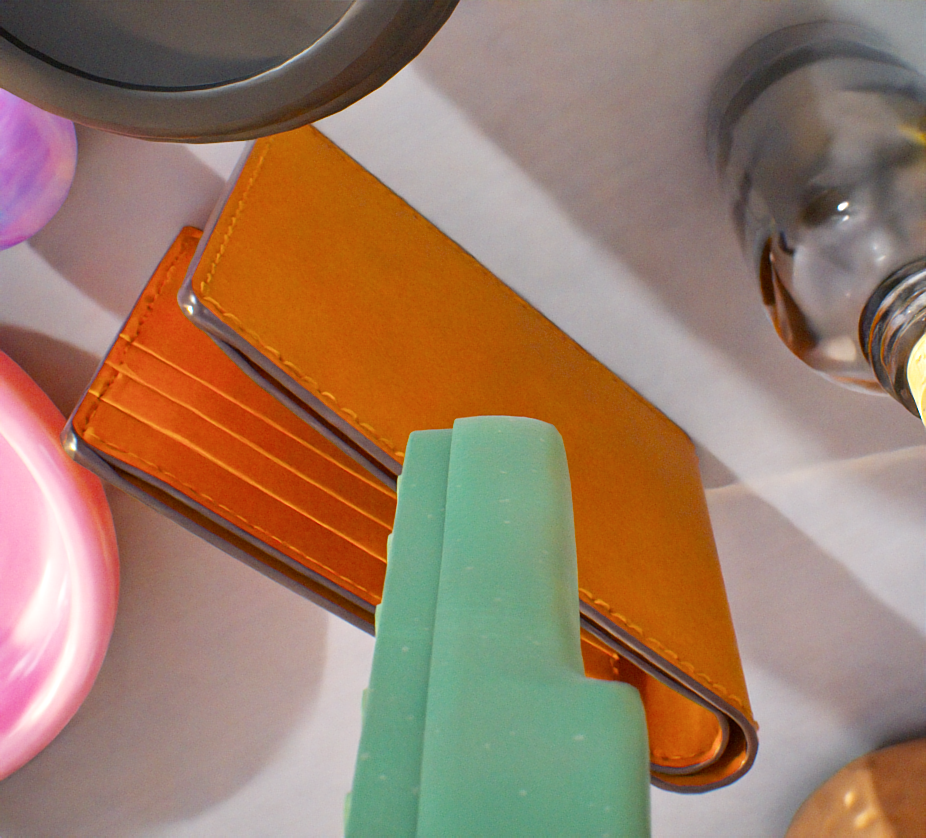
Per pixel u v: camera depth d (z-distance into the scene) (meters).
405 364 0.210
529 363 0.246
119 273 0.263
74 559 0.254
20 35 0.138
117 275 0.264
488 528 0.087
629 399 0.270
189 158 0.254
